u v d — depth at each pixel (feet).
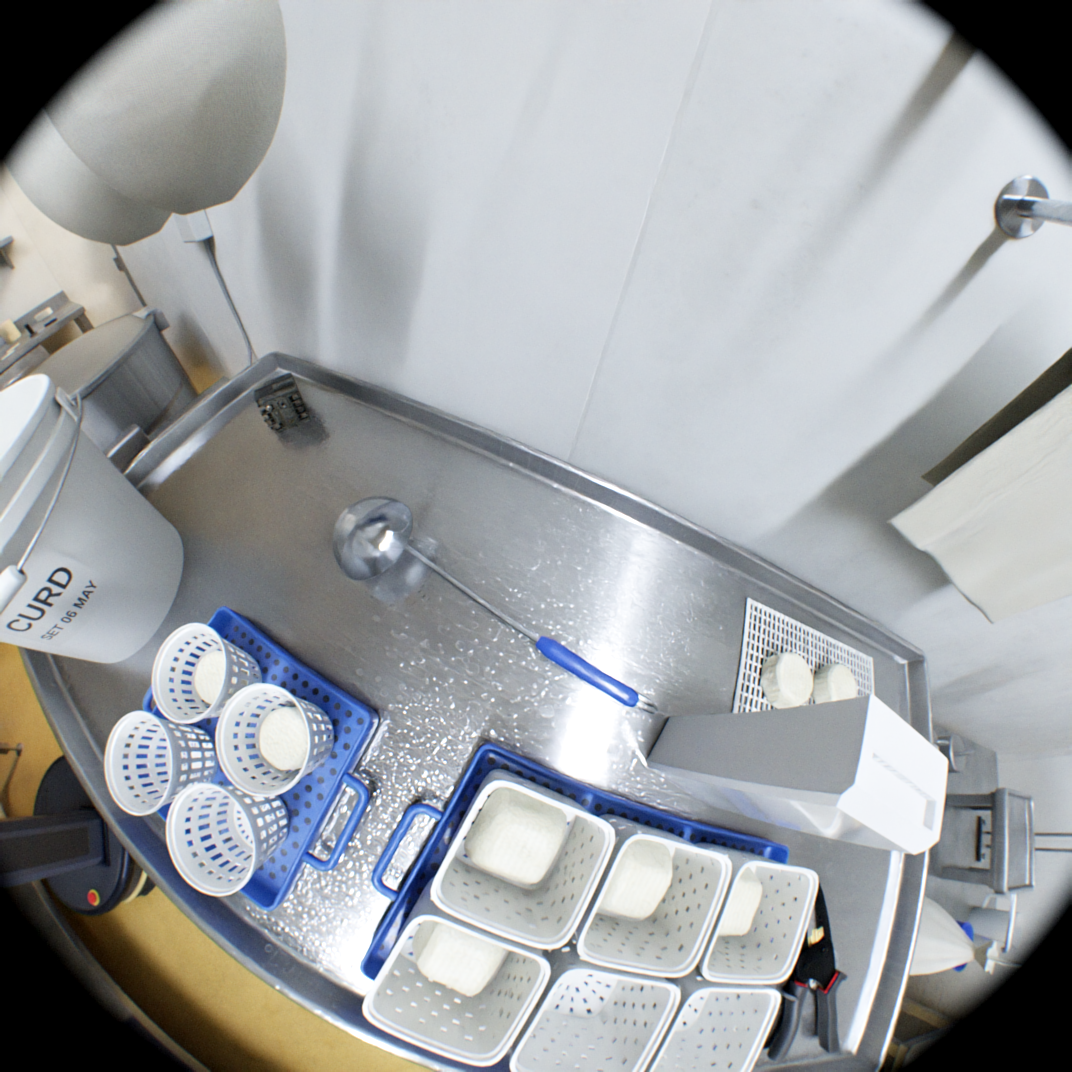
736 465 1.263
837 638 1.332
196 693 0.729
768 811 0.547
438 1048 0.267
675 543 1.478
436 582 1.212
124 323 1.475
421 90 0.556
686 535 1.431
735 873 0.575
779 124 0.394
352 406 1.640
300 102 0.590
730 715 0.757
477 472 1.516
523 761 0.846
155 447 1.169
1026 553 0.490
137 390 1.480
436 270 1.114
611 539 1.435
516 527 1.393
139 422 1.568
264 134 0.309
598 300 1.002
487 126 0.631
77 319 2.939
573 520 1.456
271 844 0.546
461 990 0.420
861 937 0.541
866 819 0.307
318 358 1.838
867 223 0.461
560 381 1.338
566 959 0.467
